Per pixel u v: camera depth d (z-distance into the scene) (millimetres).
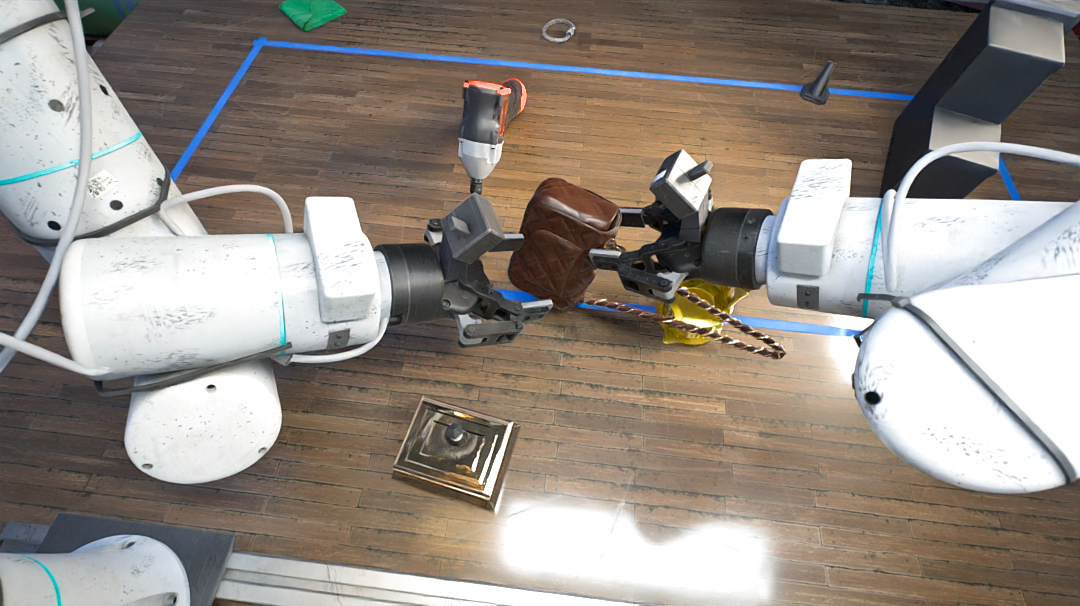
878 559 520
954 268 330
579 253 532
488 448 515
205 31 939
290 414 583
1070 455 207
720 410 596
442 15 980
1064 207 316
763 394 607
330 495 540
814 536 530
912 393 239
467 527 527
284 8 961
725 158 803
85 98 313
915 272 343
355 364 616
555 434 578
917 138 715
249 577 472
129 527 480
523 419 586
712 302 631
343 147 798
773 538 528
